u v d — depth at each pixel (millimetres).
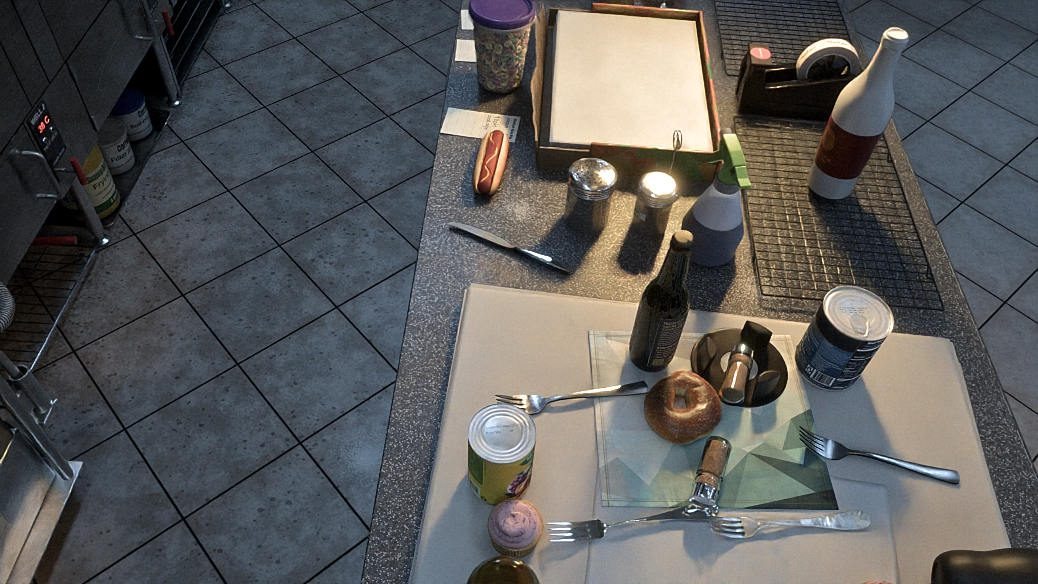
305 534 1841
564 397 1039
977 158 2840
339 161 2665
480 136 1410
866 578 915
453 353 1109
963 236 2580
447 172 1347
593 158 1238
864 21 3393
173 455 1951
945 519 967
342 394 2086
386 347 2189
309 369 2131
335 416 2043
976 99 3069
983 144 2893
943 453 1025
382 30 3172
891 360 1117
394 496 969
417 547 916
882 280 1237
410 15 3252
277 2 3265
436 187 1322
